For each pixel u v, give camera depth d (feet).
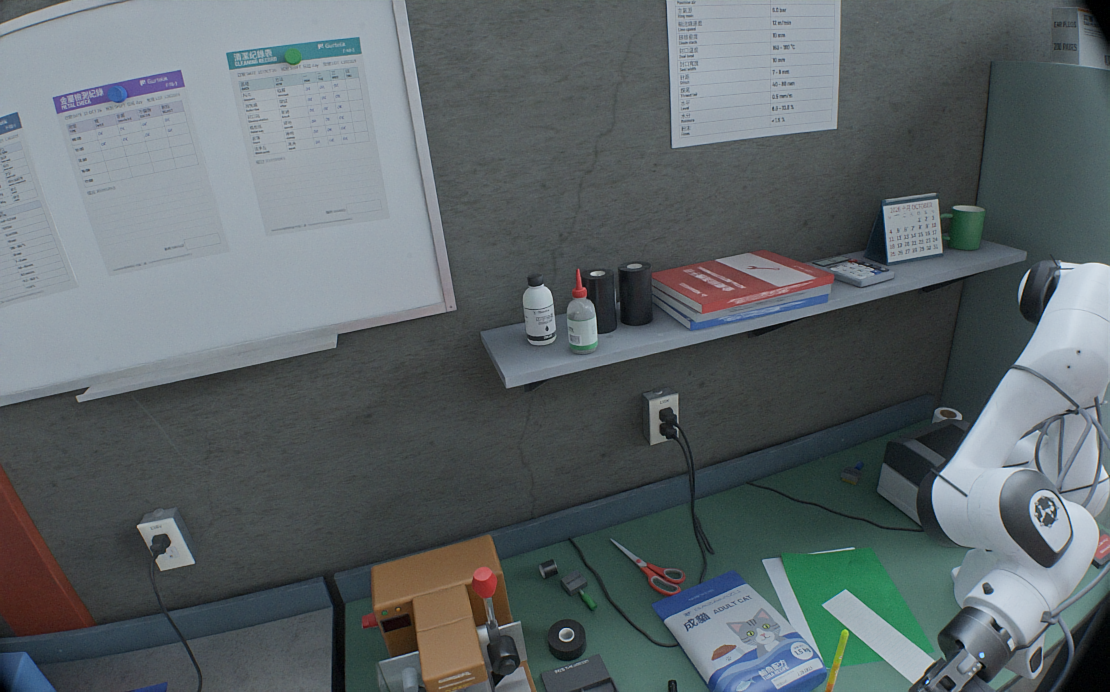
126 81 2.569
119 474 3.311
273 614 3.803
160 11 2.507
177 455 3.382
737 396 4.517
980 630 1.677
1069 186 3.706
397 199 3.174
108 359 3.009
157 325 3.030
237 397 3.368
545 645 3.480
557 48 3.179
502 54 3.108
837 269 3.809
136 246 2.854
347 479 3.782
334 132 2.953
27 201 2.604
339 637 4.259
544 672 3.275
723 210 3.868
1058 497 1.696
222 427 3.406
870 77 3.826
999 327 4.569
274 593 3.746
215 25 2.607
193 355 3.132
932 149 4.221
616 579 3.913
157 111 2.663
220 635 3.723
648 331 3.358
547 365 3.087
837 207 4.141
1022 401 2.100
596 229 3.649
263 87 2.775
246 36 2.668
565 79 3.255
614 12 3.192
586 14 3.154
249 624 3.777
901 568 3.623
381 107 2.978
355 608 3.894
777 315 3.394
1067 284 2.075
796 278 3.419
